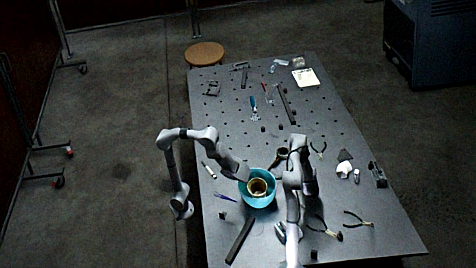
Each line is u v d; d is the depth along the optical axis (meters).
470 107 3.758
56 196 3.741
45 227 3.505
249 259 2.093
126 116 4.420
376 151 3.545
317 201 2.280
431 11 3.644
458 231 2.924
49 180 3.903
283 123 2.766
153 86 4.745
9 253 3.373
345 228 2.137
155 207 3.471
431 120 3.711
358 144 2.533
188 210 2.342
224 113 2.933
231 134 2.766
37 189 3.843
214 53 3.947
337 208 2.229
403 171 3.355
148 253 3.165
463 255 2.799
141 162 3.881
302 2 5.644
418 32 3.728
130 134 4.196
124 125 4.315
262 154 2.592
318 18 5.273
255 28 5.333
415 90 4.011
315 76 3.079
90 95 4.812
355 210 2.204
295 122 2.733
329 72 4.430
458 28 3.710
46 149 4.235
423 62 3.851
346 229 2.132
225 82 3.198
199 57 3.937
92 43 5.725
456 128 3.602
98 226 3.423
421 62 3.851
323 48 4.772
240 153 2.627
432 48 3.792
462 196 3.117
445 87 3.994
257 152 2.611
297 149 1.992
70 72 5.256
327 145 2.565
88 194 3.696
